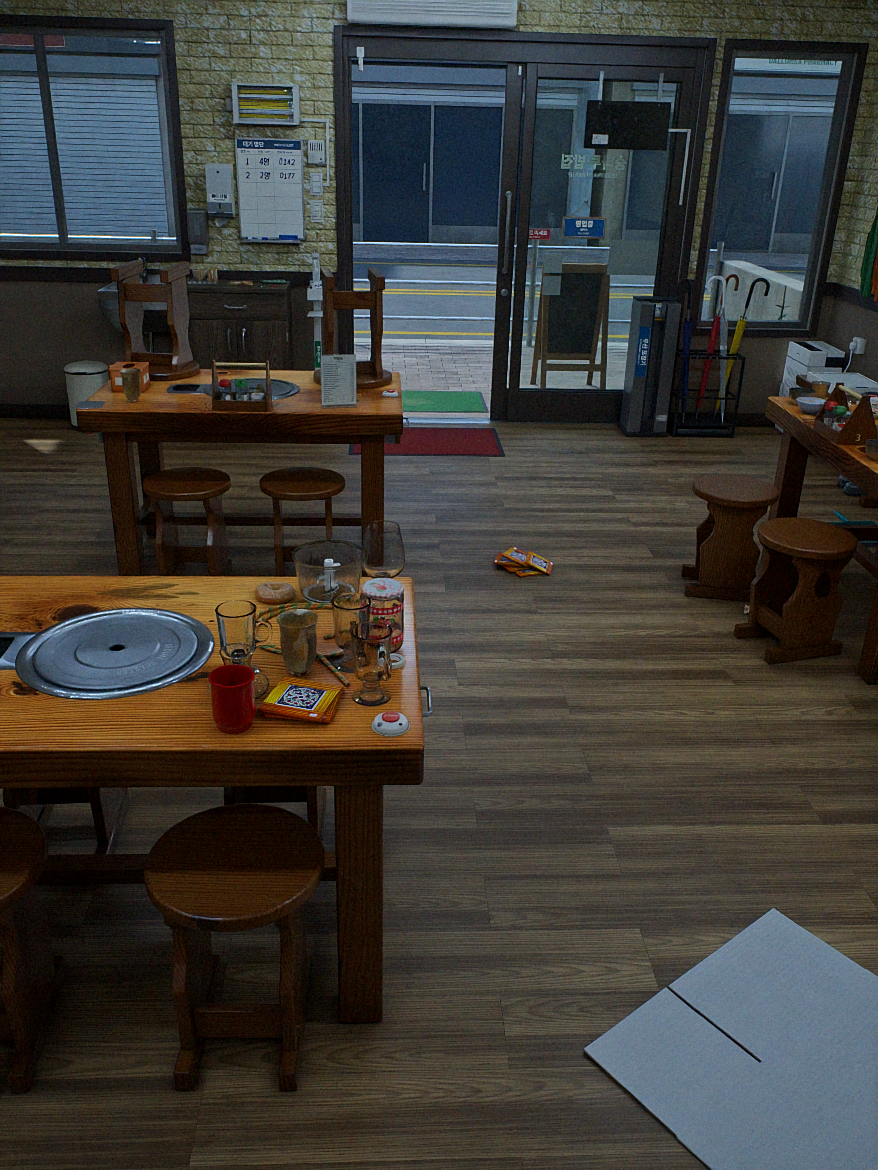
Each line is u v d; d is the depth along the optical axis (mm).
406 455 5650
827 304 6125
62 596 2197
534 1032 2034
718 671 3441
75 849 2512
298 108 5447
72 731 1709
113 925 2277
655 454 5797
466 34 5403
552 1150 1798
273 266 5875
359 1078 1925
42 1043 1968
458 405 6712
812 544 3359
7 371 6052
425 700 3215
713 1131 1833
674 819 2684
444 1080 1926
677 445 5980
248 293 5590
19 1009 1846
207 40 5377
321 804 2557
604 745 3003
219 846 1870
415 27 5396
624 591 4030
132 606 2160
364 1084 1913
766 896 2419
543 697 3251
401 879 2441
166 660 1940
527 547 4435
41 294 5876
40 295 5878
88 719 1745
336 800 1809
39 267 5794
